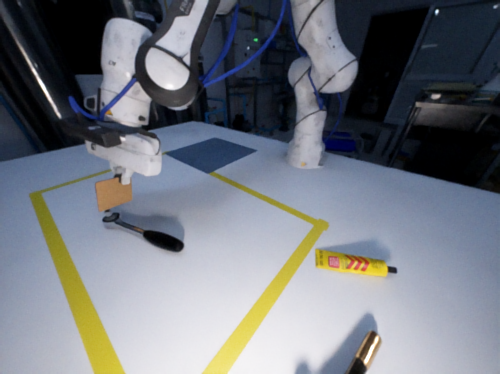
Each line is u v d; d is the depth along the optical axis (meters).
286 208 0.527
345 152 1.798
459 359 0.250
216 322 0.287
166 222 0.479
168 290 0.330
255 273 0.357
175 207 0.532
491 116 1.436
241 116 3.122
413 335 0.273
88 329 0.280
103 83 0.338
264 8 3.085
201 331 0.277
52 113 1.169
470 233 0.445
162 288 0.333
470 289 0.330
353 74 0.520
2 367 0.244
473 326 0.282
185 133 1.174
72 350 0.259
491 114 1.307
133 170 0.385
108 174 0.704
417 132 2.422
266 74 3.655
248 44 2.400
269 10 3.118
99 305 0.309
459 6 3.035
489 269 0.364
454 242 0.421
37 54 1.041
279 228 0.460
